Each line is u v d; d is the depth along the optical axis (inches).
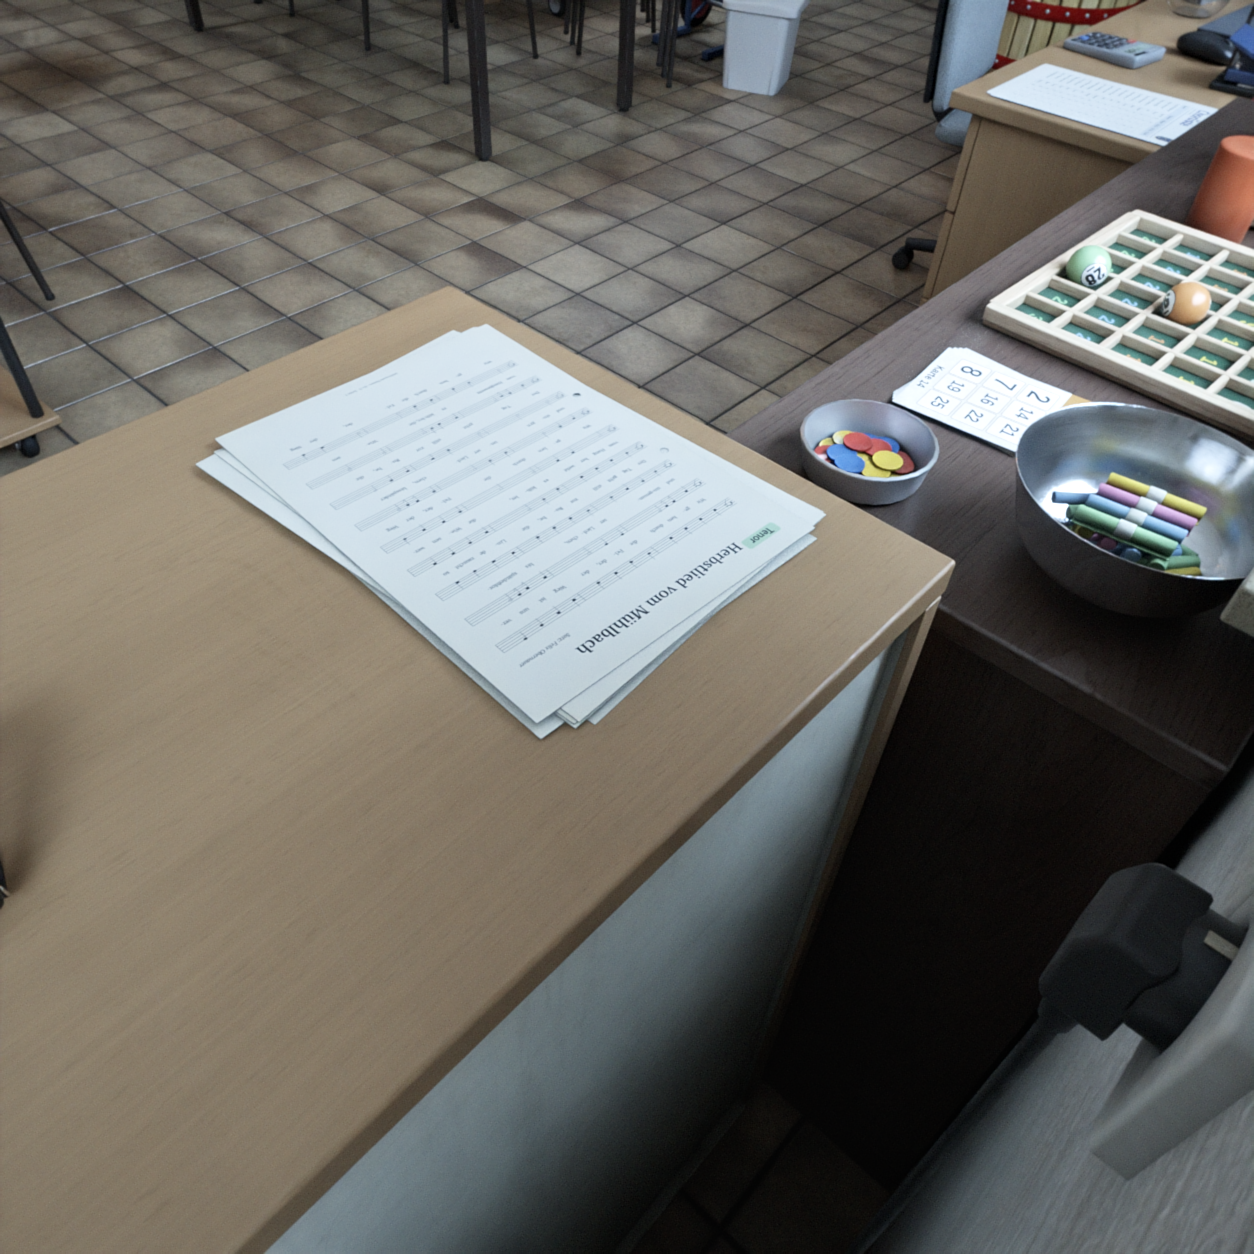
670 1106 33.80
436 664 19.63
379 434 24.38
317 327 96.80
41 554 21.32
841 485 27.58
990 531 27.44
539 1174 24.85
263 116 132.67
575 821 17.28
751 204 120.12
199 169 120.42
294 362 26.83
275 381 26.18
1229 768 22.17
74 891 16.01
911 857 32.13
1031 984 31.30
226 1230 12.87
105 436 24.25
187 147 124.71
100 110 131.60
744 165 128.12
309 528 21.99
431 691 19.16
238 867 16.42
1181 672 24.07
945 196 123.96
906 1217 34.74
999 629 24.83
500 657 19.52
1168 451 26.77
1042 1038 11.78
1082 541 22.77
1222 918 9.74
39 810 17.01
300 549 21.76
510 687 19.00
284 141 127.30
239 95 137.42
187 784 17.49
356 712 18.73
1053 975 10.31
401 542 21.71
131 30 154.03
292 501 22.51
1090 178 62.16
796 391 31.86
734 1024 34.93
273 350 93.66
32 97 133.62
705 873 21.96
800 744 22.32
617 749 18.38
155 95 136.08
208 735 18.23
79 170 118.76
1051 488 27.30
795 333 99.72
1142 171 45.39
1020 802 27.51
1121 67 69.10
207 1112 13.82
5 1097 13.86
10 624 19.91
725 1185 46.32
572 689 19.03
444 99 139.70
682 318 100.86
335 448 23.92
